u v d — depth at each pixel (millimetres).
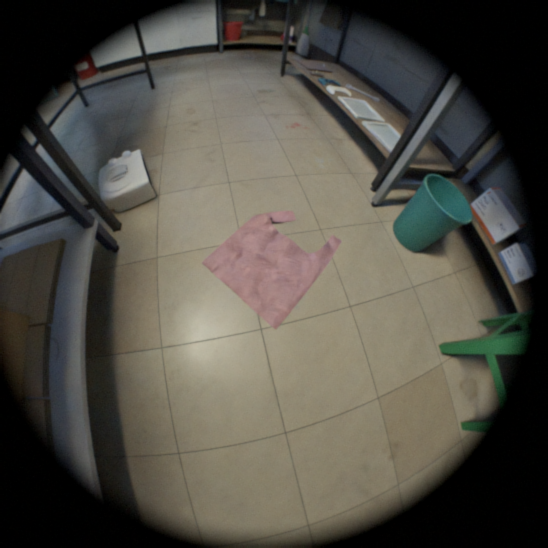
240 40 1746
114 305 576
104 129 995
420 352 569
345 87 1064
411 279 678
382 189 723
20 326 334
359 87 1105
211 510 366
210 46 1707
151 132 963
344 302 628
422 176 962
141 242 673
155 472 396
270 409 493
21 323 338
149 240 677
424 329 602
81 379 349
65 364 354
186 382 507
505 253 546
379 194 747
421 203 575
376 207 811
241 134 965
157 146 905
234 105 1116
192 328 569
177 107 1095
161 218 718
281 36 1845
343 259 692
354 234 740
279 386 520
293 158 901
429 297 653
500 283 683
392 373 541
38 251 444
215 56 1694
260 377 527
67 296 419
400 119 939
